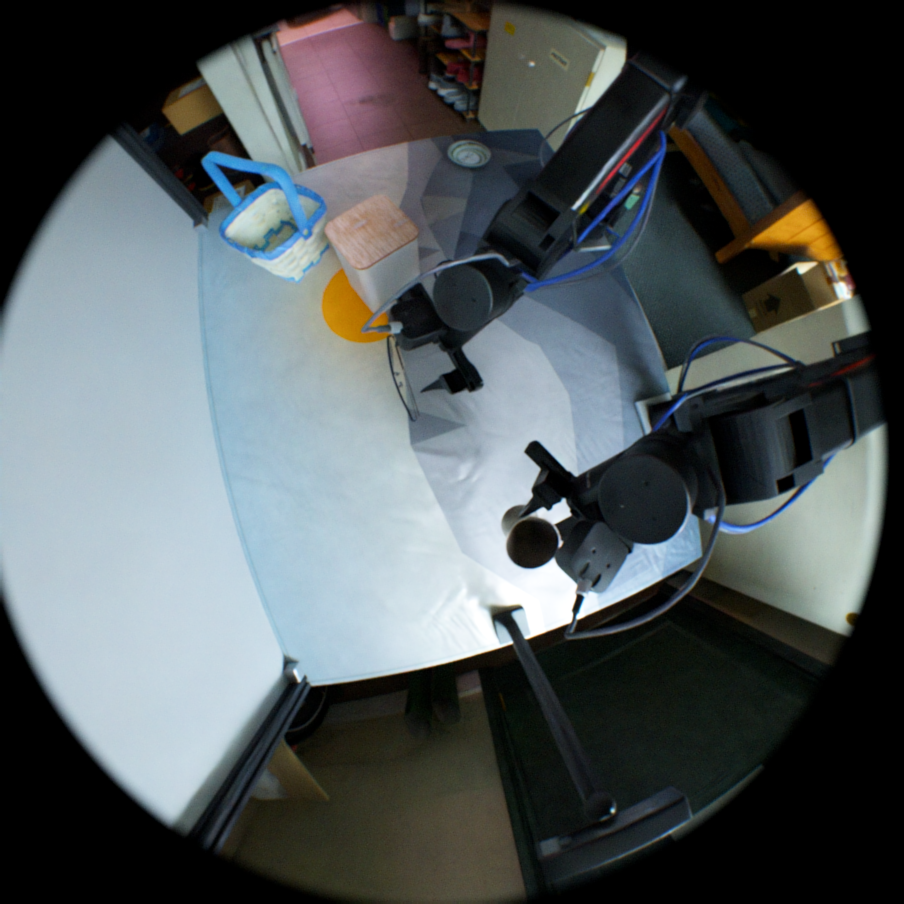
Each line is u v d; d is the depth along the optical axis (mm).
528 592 500
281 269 443
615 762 561
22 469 150
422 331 301
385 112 1309
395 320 296
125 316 314
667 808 109
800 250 1024
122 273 304
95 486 240
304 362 511
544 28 498
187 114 602
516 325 513
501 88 921
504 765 683
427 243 517
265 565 501
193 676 285
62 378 208
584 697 860
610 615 1234
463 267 240
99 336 266
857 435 104
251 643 425
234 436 507
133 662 213
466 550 502
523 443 507
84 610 182
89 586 198
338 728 1057
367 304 505
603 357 511
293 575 501
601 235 497
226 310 514
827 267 809
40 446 175
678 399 400
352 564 502
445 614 499
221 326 513
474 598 500
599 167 186
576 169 195
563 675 1009
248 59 525
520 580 501
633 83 129
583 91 602
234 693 337
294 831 536
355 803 652
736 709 492
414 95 1315
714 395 333
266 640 466
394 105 1311
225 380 510
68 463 208
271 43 546
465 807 580
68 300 211
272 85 748
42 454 176
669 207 1293
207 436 485
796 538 561
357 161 524
